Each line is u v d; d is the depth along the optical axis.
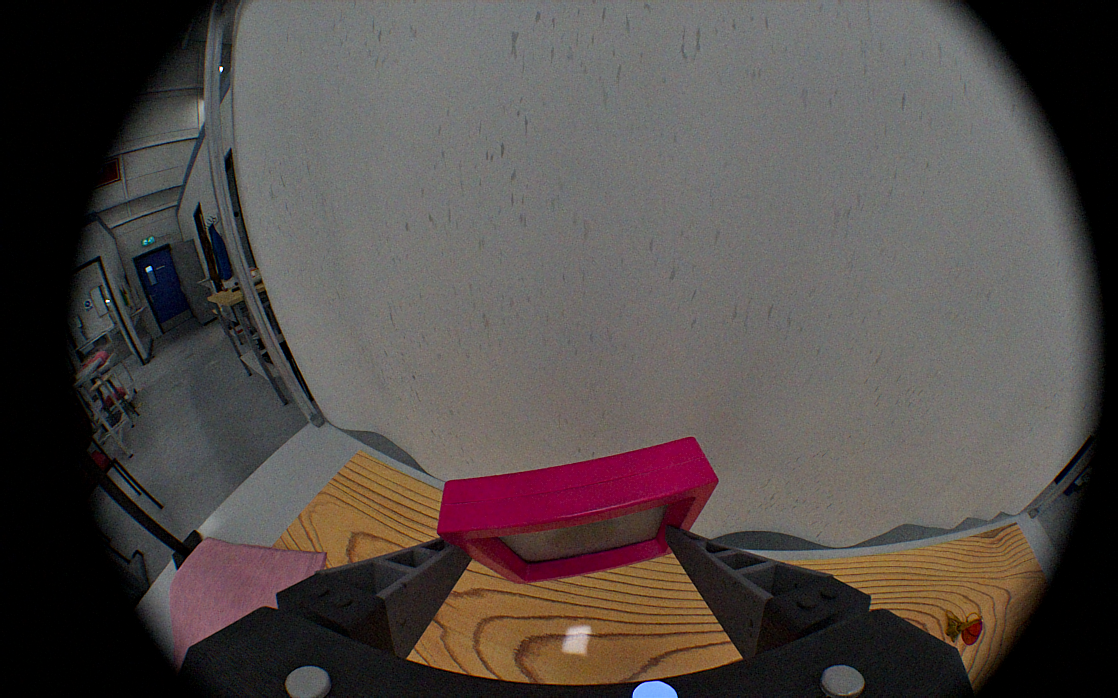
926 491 0.150
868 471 0.172
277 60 0.089
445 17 0.080
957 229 0.072
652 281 0.135
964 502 0.151
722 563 0.061
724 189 0.110
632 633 0.177
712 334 0.152
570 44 0.082
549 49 0.086
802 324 0.123
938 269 0.088
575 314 0.152
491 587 0.210
